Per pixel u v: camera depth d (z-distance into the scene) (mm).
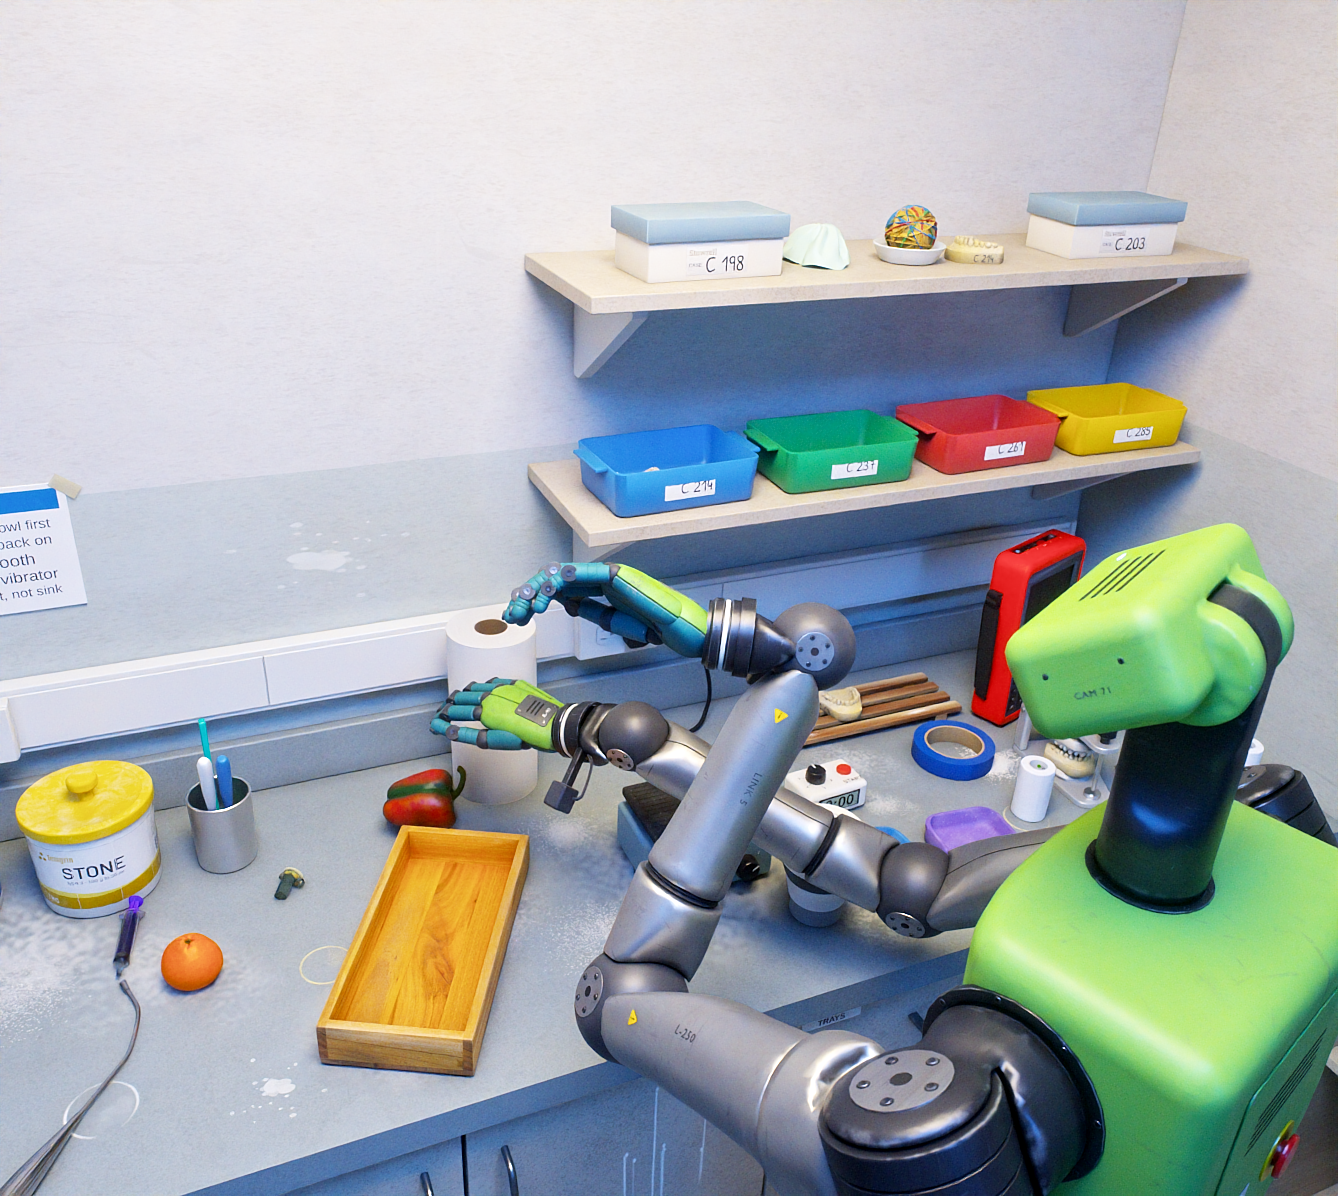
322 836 1444
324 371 1344
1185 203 1500
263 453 1356
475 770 1493
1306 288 1489
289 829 1454
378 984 1219
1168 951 709
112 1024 1173
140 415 1285
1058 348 1762
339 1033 1116
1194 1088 632
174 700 1409
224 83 1182
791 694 938
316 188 1258
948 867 1174
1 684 1337
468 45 1257
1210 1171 661
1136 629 631
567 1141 1204
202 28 1155
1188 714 641
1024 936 716
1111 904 744
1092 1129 686
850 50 1431
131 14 1127
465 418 1436
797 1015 1246
